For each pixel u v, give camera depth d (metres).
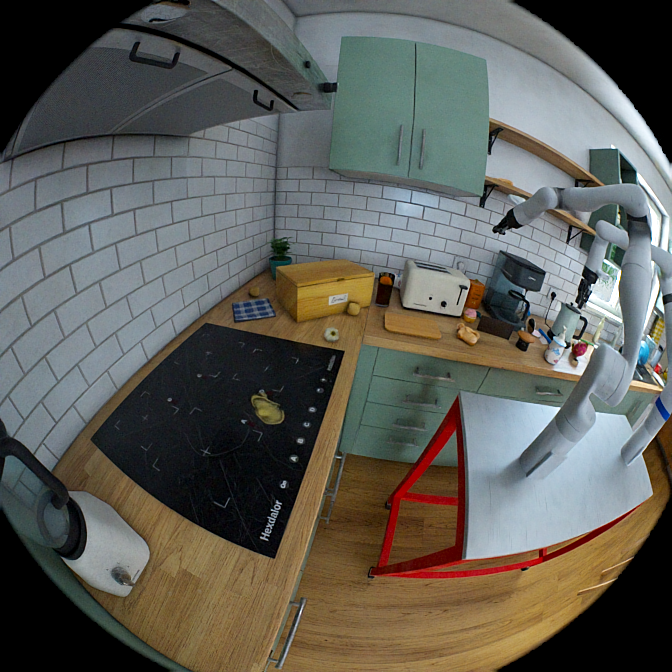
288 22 0.467
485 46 0.377
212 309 0.912
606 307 1.033
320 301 0.878
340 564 0.776
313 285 0.827
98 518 0.142
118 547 0.131
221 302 0.968
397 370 0.900
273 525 0.304
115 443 0.350
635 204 0.127
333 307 0.926
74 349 0.328
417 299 0.991
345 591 0.641
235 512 0.312
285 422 0.501
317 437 0.480
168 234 0.589
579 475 0.300
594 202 0.262
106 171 0.288
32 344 0.199
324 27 0.530
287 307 0.919
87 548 0.080
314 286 0.831
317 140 1.004
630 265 0.175
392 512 0.876
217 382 0.577
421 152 0.663
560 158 0.566
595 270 0.469
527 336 0.793
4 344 0.113
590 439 0.382
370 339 0.837
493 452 0.424
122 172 0.337
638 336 0.160
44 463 0.176
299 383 0.609
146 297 0.563
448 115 0.574
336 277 0.866
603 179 0.478
